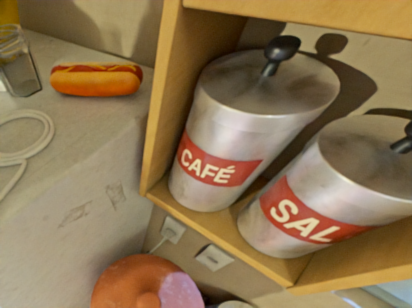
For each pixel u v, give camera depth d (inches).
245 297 22.91
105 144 9.04
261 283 19.08
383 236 6.79
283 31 7.60
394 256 5.89
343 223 6.37
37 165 8.82
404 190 5.09
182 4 5.09
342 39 6.81
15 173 8.75
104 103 10.38
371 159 5.54
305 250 8.35
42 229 9.60
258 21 7.87
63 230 11.11
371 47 6.54
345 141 5.94
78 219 11.56
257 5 4.19
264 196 8.50
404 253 5.70
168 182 12.13
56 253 12.28
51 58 13.54
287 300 18.12
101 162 9.62
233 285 22.95
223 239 10.35
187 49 6.39
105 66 9.66
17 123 10.49
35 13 15.75
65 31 14.89
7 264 9.34
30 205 8.00
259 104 6.04
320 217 6.64
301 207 6.93
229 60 7.28
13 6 12.32
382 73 6.72
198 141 8.01
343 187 5.65
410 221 6.32
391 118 6.23
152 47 11.33
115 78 9.40
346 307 14.16
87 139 9.22
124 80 9.37
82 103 10.62
